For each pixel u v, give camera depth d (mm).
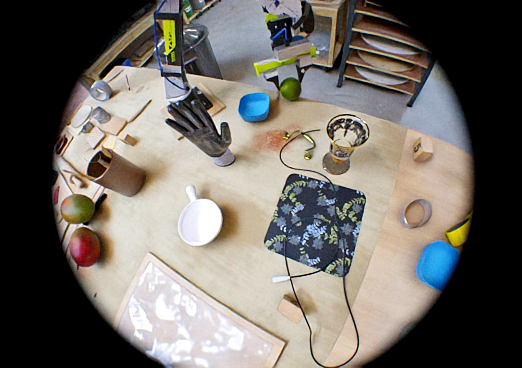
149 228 525
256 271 429
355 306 363
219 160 526
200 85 725
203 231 485
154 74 862
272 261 432
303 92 1661
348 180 476
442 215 396
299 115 587
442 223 389
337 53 1623
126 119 736
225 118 640
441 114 1328
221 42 2291
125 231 536
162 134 669
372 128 523
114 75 953
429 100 1400
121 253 508
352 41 1265
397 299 351
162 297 428
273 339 356
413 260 374
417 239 389
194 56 1296
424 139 429
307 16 402
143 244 508
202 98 666
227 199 516
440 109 1347
